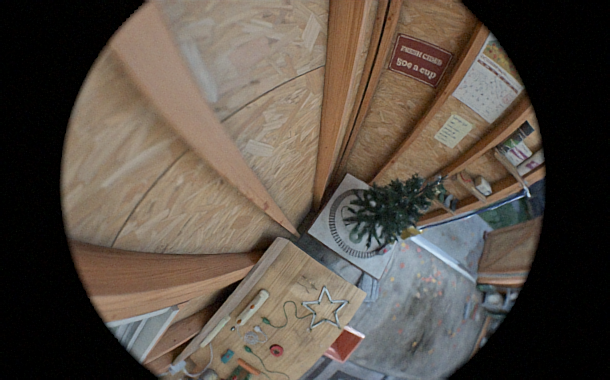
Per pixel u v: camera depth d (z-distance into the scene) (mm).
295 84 268
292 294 668
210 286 256
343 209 1082
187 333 282
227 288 622
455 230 1436
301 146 481
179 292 158
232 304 487
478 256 1163
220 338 504
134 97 70
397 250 1421
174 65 51
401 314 1040
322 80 340
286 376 395
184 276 185
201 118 91
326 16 185
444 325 820
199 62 106
